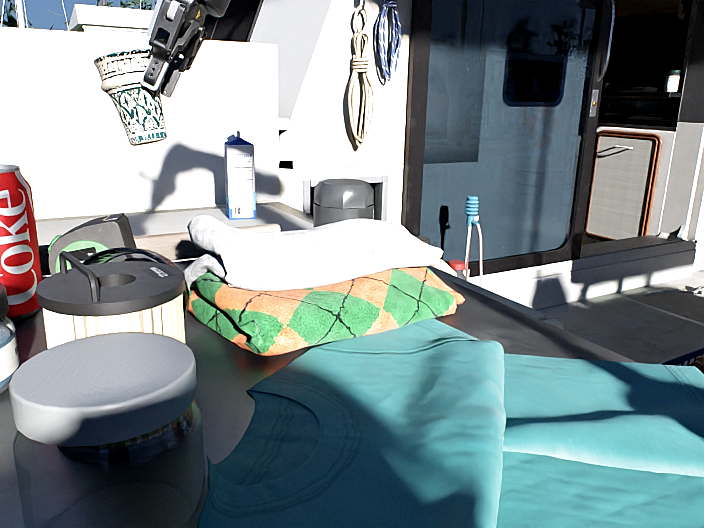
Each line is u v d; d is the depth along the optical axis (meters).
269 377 0.385
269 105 2.076
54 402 0.206
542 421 0.325
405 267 0.515
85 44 1.751
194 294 0.491
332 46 2.159
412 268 0.518
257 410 0.346
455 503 0.252
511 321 0.495
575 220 2.993
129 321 0.282
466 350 0.403
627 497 0.275
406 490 0.274
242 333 0.429
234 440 0.318
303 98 2.153
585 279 3.122
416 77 2.319
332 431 0.324
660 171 3.658
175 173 1.974
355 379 0.383
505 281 2.837
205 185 2.034
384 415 0.341
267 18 2.632
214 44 1.933
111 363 0.236
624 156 3.844
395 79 2.323
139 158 1.905
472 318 0.500
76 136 1.800
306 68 2.146
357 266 0.471
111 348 0.249
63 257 0.305
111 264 0.333
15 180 0.450
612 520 0.260
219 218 1.817
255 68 2.019
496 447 0.285
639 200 3.787
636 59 5.484
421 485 0.273
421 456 0.291
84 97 1.784
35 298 0.475
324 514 0.260
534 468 0.295
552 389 0.375
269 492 0.274
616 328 2.777
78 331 0.278
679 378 0.394
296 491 0.275
